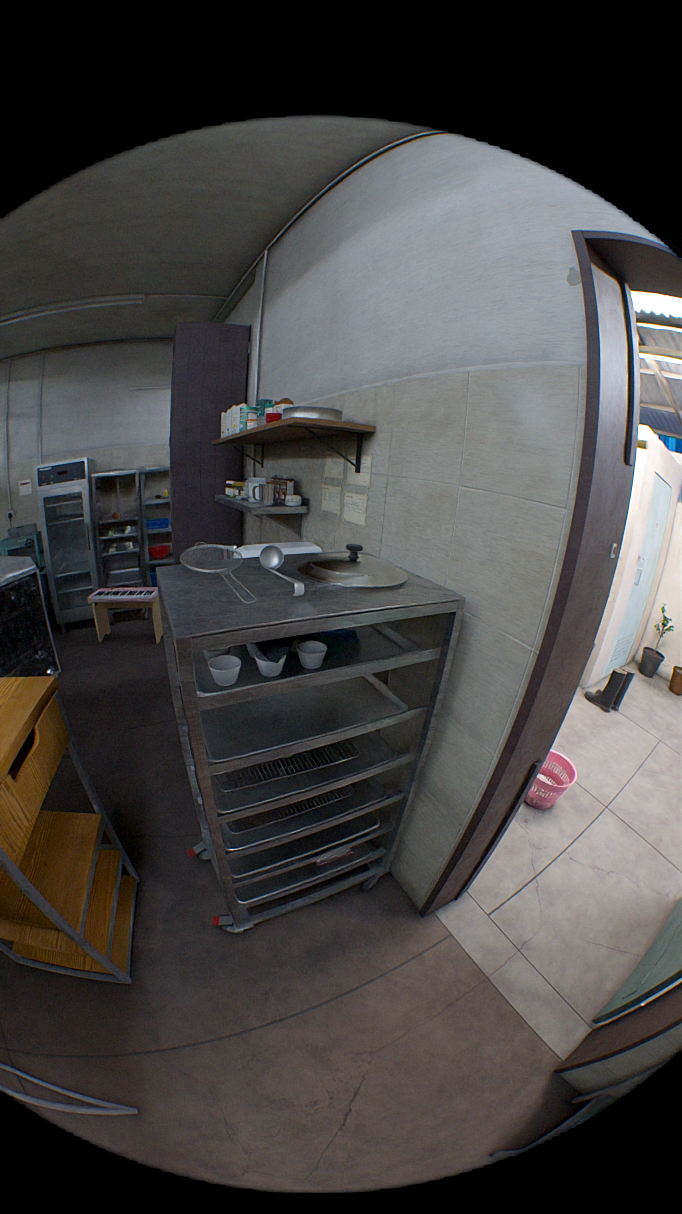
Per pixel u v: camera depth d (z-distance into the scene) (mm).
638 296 848
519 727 783
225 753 801
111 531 3334
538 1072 542
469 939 1125
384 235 711
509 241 415
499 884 1340
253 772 977
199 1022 812
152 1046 688
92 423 3031
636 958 837
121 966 897
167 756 1982
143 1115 408
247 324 2113
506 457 685
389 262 755
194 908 1223
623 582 2382
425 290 699
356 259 869
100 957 755
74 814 1029
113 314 2042
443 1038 772
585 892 1221
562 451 562
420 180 453
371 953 1103
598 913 1106
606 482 545
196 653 846
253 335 1831
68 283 1293
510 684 804
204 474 2180
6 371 2244
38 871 808
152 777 1828
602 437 488
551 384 527
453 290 626
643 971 673
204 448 2101
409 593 804
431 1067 673
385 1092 602
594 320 372
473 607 873
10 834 539
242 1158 310
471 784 959
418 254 652
